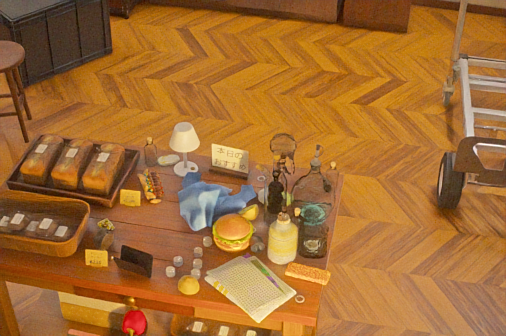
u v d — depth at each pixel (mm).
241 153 2489
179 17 4942
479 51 4682
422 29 4877
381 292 3154
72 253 2253
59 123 4032
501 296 3136
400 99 4249
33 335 2668
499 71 4506
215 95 4249
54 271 2195
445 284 3189
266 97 4241
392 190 3652
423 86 4357
